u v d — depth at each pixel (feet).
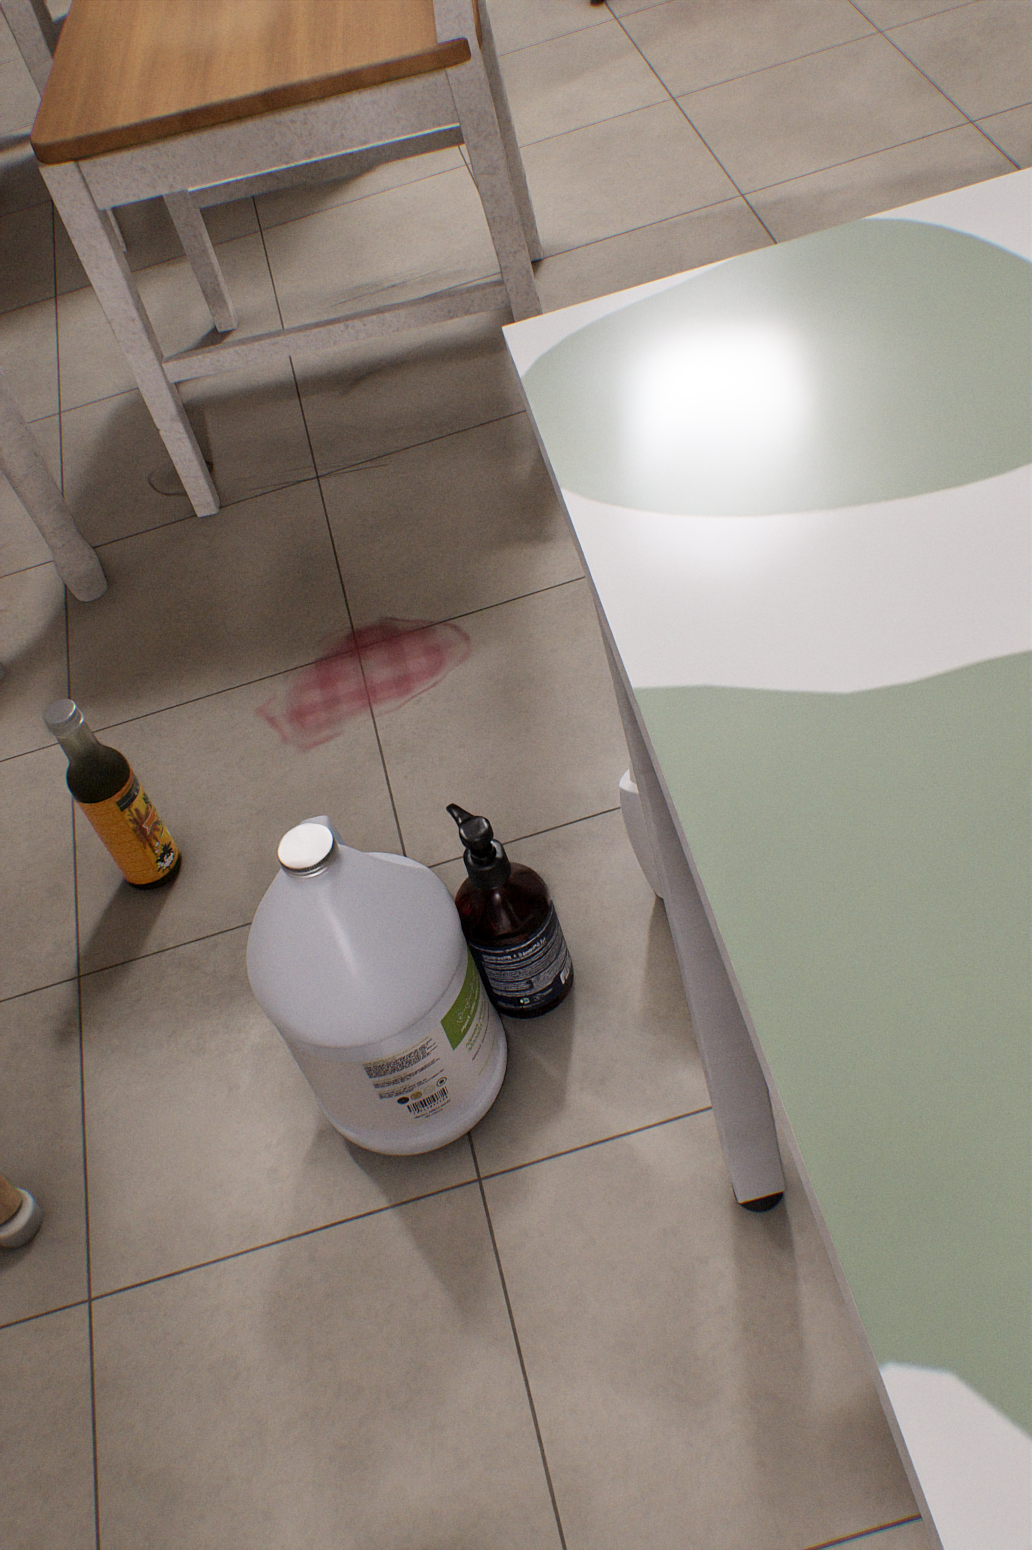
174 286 7.177
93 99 5.017
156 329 6.955
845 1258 1.155
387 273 6.836
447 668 5.098
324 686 5.170
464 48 4.729
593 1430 3.406
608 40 7.868
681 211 6.641
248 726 5.123
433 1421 3.495
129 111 4.892
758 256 2.055
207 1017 4.376
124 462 6.309
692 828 1.452
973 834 1.379
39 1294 3.920
